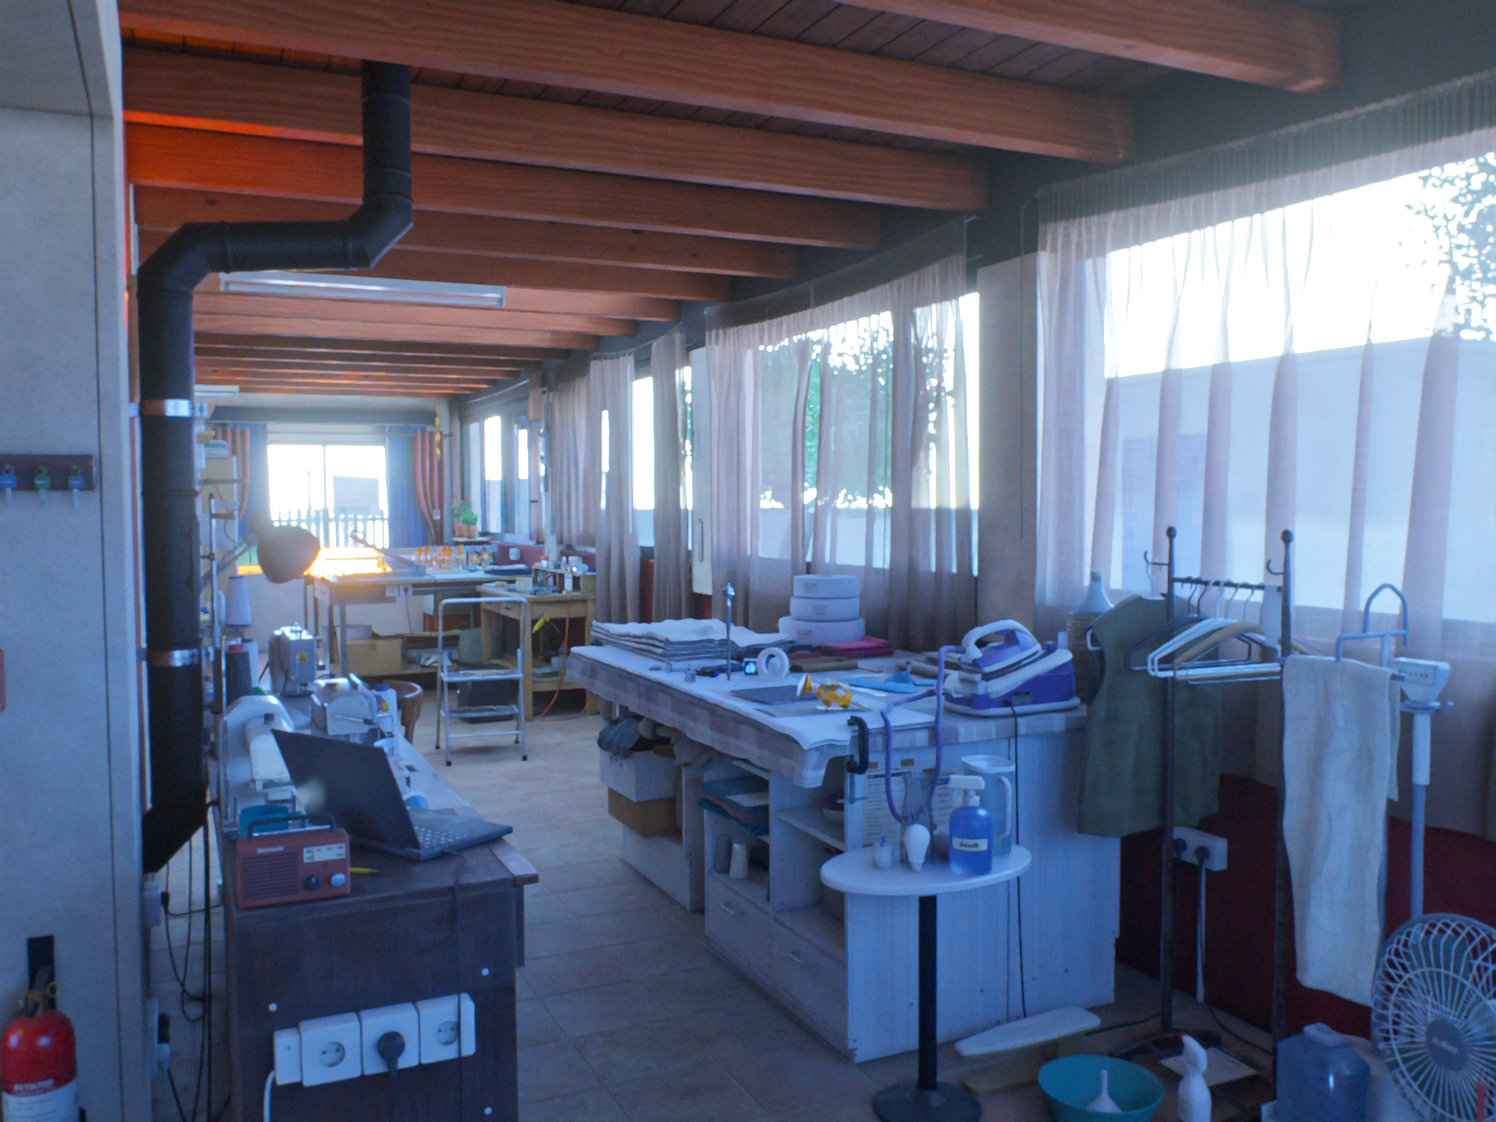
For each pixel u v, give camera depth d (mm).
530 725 7925
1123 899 3794
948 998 3262
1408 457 2818
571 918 4256
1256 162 3165
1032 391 4056
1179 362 3406
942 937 3247
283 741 2155
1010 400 4163
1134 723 3132
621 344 7787
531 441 9633
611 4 2911
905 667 4076
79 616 2119
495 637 9523
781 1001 3516
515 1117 2001
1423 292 2769
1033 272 4035
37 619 2091
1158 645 3152
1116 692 3127
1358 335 2929
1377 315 2839
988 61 3311
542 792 6102
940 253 4464
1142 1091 2879
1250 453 3223
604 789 6158
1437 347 2711
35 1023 2001
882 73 3261
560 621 9235
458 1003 1909
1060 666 3299
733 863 3818
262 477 11602
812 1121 2851
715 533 6405
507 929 1984
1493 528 2630
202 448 7424
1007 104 3437
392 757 3035
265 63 3278
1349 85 2971
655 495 6903
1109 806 3124
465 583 9251
